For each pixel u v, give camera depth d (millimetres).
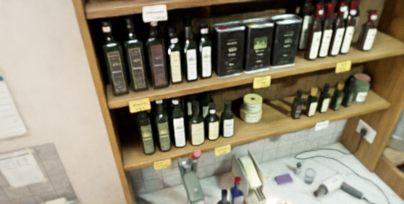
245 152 1703
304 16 1205
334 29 1179
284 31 1091
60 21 1030
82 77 1167
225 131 1276
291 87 1535
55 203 1356
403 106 1443
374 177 1691
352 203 1550
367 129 1669
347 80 1641
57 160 1335
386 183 1646
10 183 1320
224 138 1299
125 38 950
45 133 1250
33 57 1067
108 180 1508
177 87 1063
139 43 943
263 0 1216
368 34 1235
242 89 1440
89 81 1185
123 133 1340
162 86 1052
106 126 1017
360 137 1712
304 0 1193
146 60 1201
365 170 1737
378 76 1538
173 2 872
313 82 1566
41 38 1041
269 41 1094
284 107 1484
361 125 1710
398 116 1478
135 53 957
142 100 1020
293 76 1498
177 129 1189
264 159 1794
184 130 1213
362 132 1679
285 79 1492
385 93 1514
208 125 1240
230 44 1049
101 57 1116
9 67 1060
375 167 1692
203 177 1709
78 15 796
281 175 1697
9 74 1073
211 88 1087
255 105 1341
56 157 1324
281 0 1242
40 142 1267
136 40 940
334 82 1617
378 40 1383
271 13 1261
